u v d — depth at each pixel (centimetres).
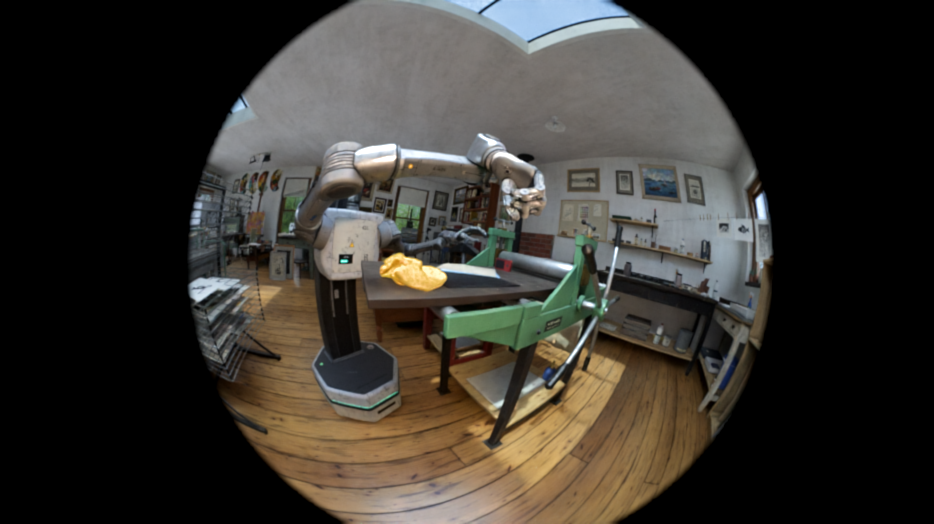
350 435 44.2
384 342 147.6
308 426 31.9
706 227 95.5
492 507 20.7
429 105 179.0
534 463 48.1
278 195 261.5
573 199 284.7
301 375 63.4
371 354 91.4
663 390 72.5
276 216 272.3
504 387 92.4
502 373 106.3
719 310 55.3
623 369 125.9
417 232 590.5
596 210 250.0
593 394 101.3
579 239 65.0
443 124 232.0
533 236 347.3
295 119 105.1
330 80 71.7
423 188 554.9
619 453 35.9
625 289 165.6
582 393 104.1
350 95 117.9
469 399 100.9
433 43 67.3
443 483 34.0
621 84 68.9
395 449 48.1
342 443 36.1
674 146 99.0
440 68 106.9
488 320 42.3
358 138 246.6
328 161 22.5
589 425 69.2
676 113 49.6
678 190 127.7
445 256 632.0
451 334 36.9
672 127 73.3
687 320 118.3
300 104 80.6
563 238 302.6
